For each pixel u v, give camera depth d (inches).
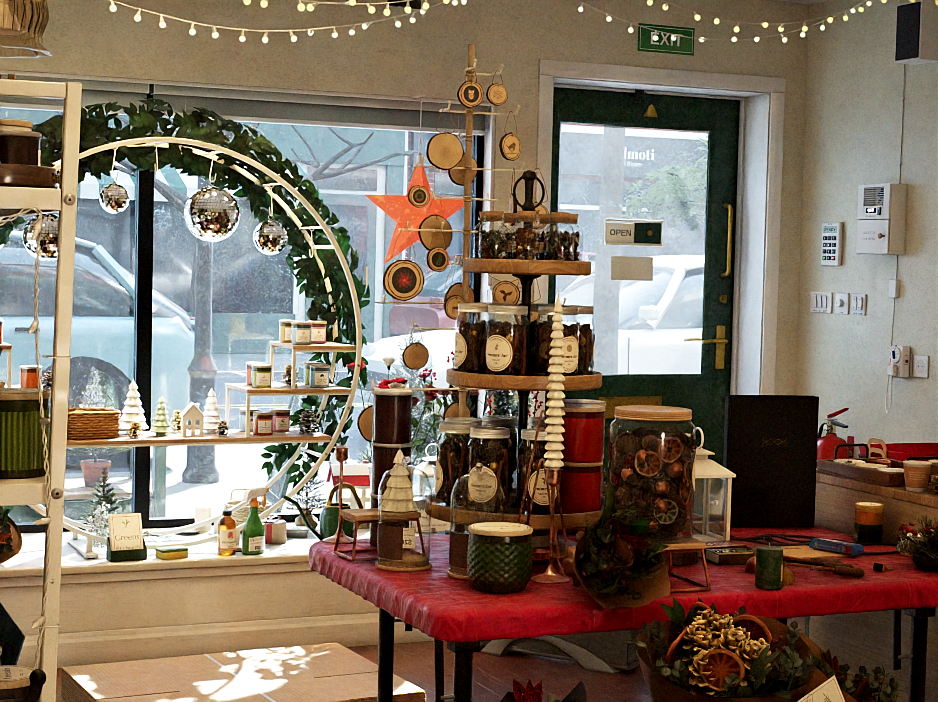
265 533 231.34
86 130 224.10
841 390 268.60
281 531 231.78
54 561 74.05
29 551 221.23
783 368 279.11
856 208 265.01
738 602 121.10
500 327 129.57
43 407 75.52
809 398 151.83
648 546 116.59
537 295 259.40
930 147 248.57
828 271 271.81
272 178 234.21
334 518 227.07
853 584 125.81
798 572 130.14
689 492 122.89
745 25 272.14
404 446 136.37
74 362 402.60
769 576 122.71
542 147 258.20
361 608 228.72
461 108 255.31
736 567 131.63
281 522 233.04
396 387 226.28
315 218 228.04
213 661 200.83
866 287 262.66
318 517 252.61
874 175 260.81
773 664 113.97
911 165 252.59
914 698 131.42
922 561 132.11
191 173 232.94
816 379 274.83
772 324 276.97
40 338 399.36
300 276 237.84
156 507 251.29
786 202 277.36
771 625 114.61
